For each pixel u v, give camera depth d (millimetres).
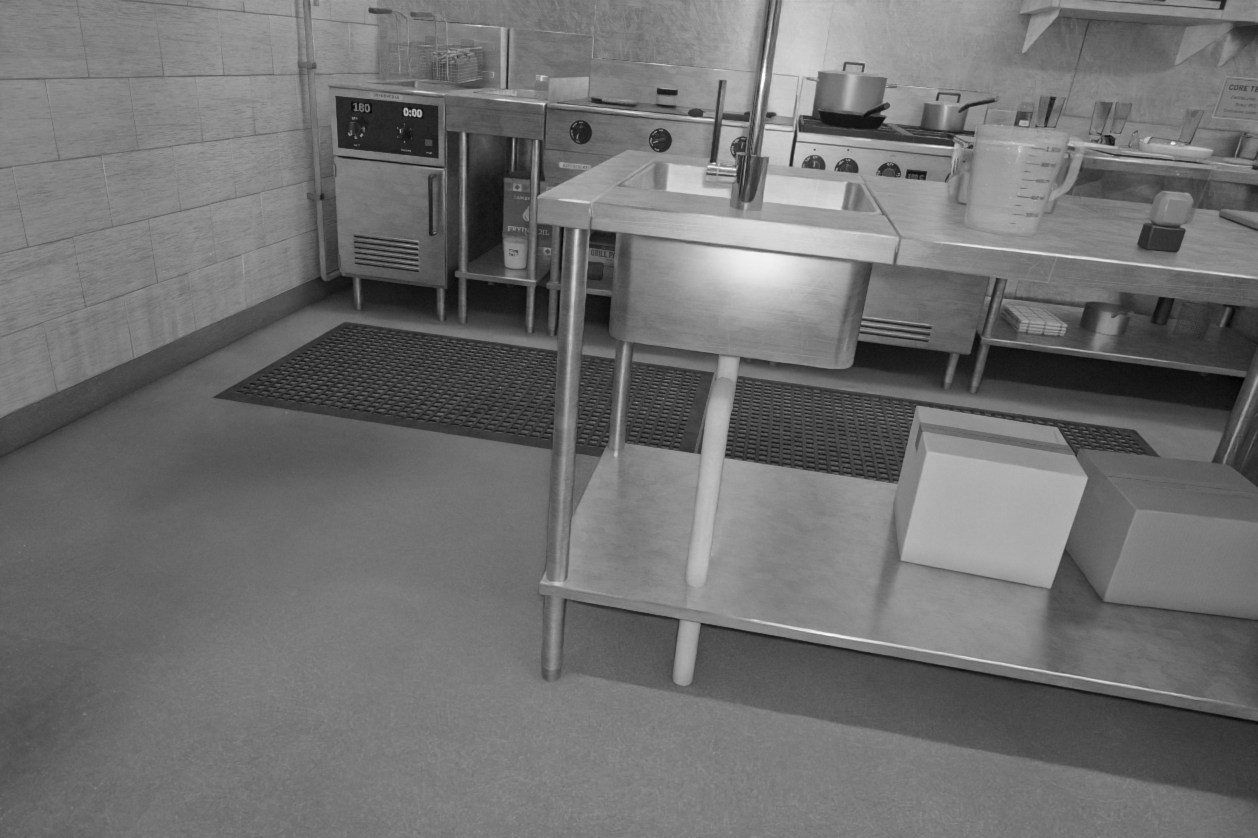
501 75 3733
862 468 2552
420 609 1763
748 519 1765
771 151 3014
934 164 2935
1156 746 1566
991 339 3165
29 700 1448
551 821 1308
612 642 1715
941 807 1394
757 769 1437
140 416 2493
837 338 1369
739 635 1769
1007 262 1115
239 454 2326
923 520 1618
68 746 1365
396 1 3806
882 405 3050
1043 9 3108
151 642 1605
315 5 3191
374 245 3420
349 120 3242
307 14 3209
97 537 1908
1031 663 1400
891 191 1553
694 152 3062
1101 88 3444
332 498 2149
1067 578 1653
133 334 2621
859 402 3064
